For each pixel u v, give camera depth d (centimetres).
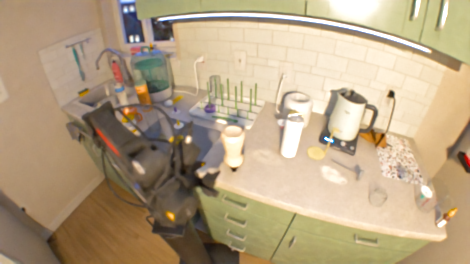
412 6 30.0
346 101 66.0
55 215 112.0
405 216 43.6
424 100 63.6
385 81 69.8
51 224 106.3
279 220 65.5
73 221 121.7
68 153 124.2
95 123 35.5
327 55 76.5
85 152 141.4
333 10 41.6
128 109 82.0
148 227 129.5
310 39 75.7
